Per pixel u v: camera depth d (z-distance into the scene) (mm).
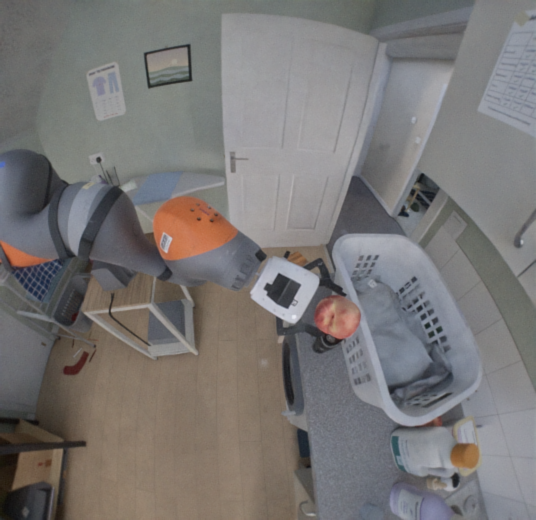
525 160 152
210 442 974
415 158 2071
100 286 733
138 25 574
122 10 463
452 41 677
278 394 1232
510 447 199
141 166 1398
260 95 1022
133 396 1089
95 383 1075
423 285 576
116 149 1230
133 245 303
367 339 388
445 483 236
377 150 2888
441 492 248
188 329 1354
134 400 1071
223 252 309
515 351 293
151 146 1285
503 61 117
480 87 184
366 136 2957
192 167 1487
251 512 661
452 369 385
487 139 217
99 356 1224
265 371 1337
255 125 1180
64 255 220
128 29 573
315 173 1512
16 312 788
